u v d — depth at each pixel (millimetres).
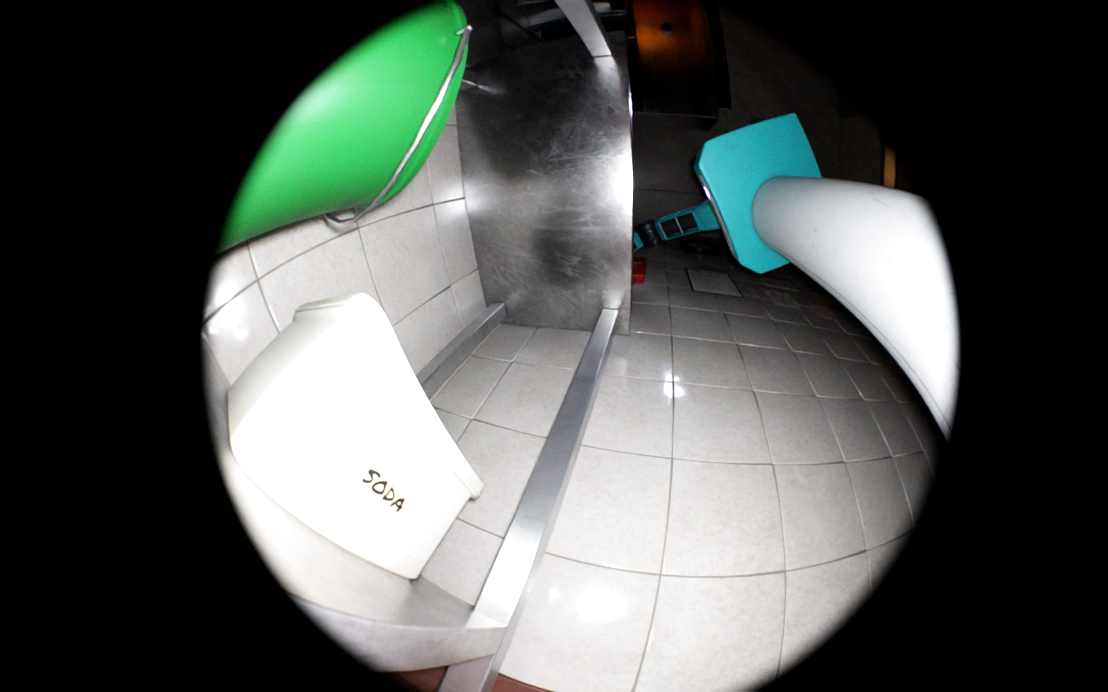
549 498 272
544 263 622
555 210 538
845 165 1068
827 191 183
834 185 174
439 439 190
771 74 919
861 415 397
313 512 81
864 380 487
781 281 1130
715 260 1393
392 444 152
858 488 265
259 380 81
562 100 383
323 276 266
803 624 128
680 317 824
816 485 309
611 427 488
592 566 282
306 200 92
